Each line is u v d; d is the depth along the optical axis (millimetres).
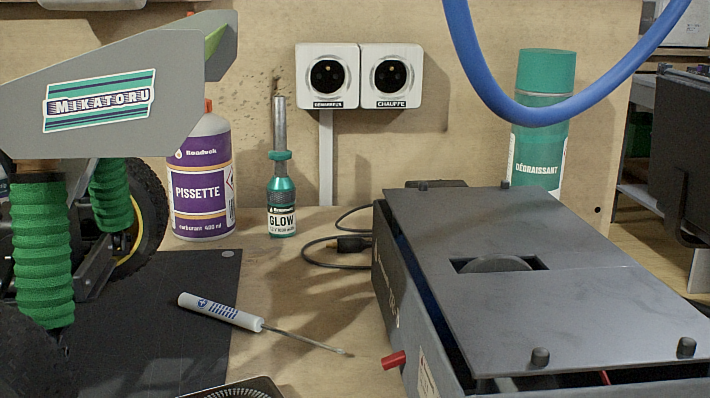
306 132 742
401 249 499
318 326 491
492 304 334
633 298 342
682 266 2631
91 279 366
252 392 384
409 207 479
